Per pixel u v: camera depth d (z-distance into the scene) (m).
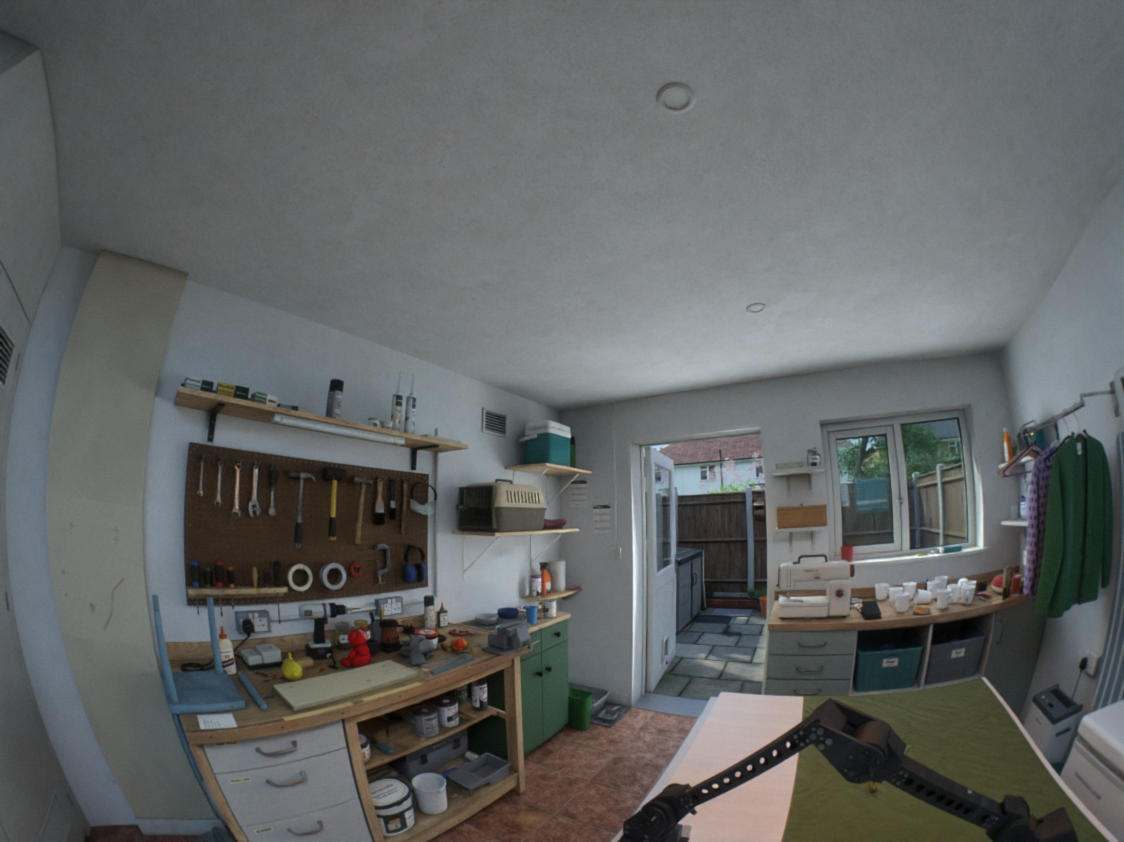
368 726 1.393
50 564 0.398
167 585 0.921
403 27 0.416
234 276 1.114
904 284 1.183
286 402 1.453
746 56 0.483
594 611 2.905
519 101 0.657
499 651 1.574
